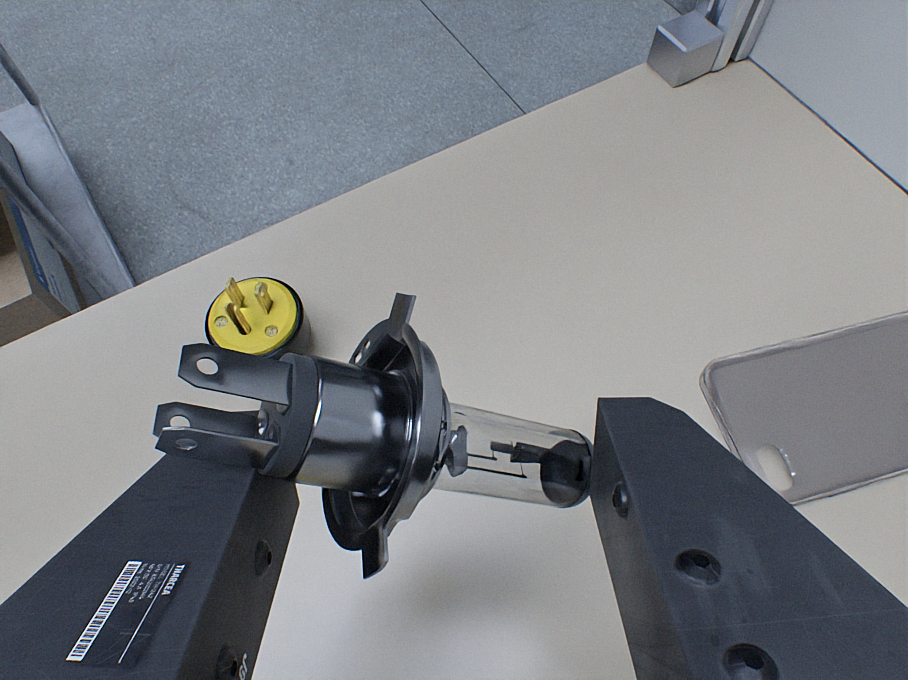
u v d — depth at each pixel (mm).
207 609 87
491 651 241
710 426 282
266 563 108
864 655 76
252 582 105
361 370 113
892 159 342
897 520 262
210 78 1693
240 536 101
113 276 1220
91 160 1561
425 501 267
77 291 1179
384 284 317
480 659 239
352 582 252
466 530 262
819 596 83
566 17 1799
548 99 1646
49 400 289
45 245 1129
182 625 83
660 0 1834
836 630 79
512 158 355
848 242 328
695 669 75
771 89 380
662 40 369
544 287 316
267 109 1636
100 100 1659
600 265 322
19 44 1769
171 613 85
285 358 112
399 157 1555
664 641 85
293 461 104
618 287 316
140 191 1513
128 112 1637
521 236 330
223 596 93
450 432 114
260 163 1550
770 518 95
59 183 1331
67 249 863
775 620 80
